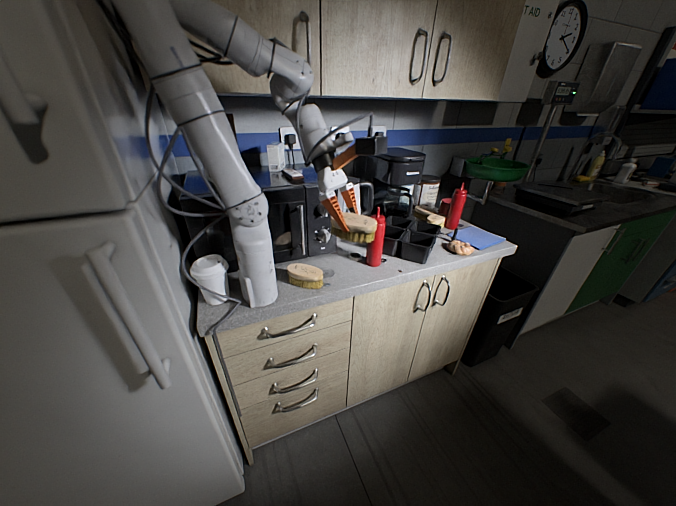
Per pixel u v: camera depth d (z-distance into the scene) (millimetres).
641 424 1326
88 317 481
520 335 1833
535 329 1885
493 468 1157
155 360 515
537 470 1152
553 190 1463
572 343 1777
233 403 905
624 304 2100
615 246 1575
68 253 420
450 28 820
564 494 1081
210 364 860
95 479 687
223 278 698
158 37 390
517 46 1141
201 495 927
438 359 1371
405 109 1239
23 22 296
